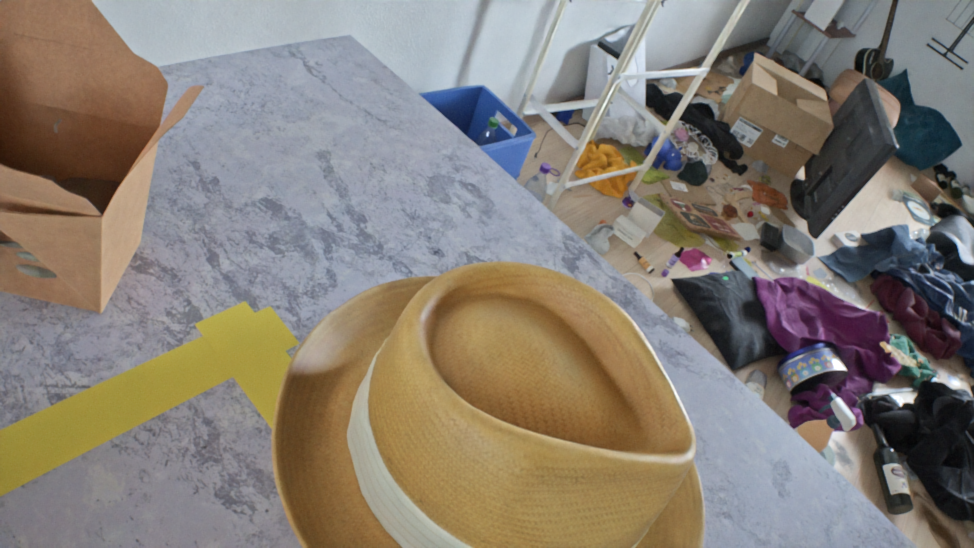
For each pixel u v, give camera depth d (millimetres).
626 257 2050
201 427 334
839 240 2609
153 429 323
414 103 629
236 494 316
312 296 421
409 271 466
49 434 300
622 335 333
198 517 301
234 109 529
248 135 512
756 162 2818
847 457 1747
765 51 4284
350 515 326
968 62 3561
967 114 3699
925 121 3649
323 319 383
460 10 1651
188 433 329
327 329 385
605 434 303
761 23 3983
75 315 351
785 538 410
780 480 445
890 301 2371
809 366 1750
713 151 2768
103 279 334
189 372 353
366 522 326
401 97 628
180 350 360
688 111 2756
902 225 2502
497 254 512
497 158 1675
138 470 306
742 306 1954
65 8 298
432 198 534
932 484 1718
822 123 2685
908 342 2190
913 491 1741
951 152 3666
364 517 327
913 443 1802
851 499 455
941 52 3658
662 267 2078
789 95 2964
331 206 486
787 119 2706
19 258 327
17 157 347
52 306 349
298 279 426
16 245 316
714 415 468
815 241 2575
